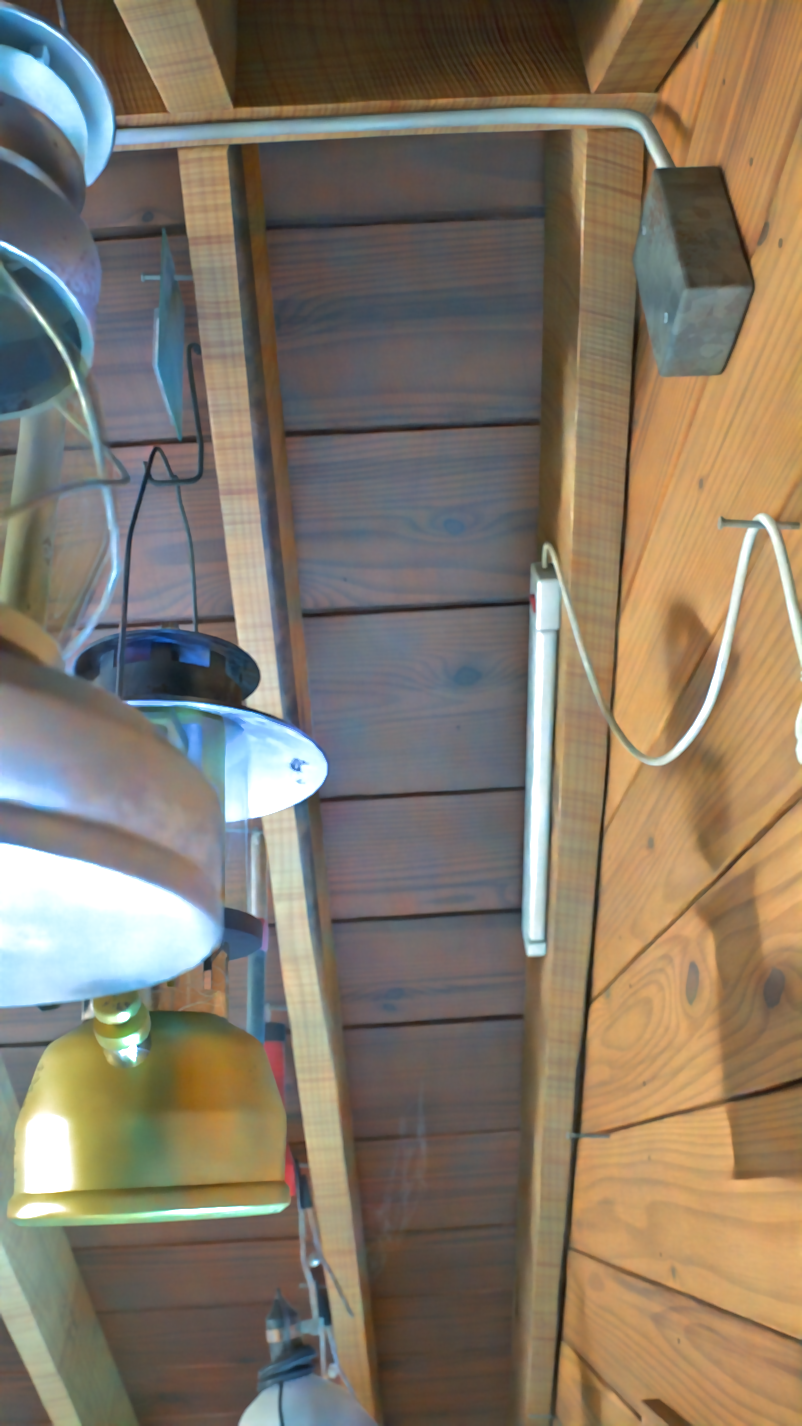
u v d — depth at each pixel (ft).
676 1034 2.617
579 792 3.282
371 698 3.702
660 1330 2.919
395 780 3.882
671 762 2.537
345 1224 4.358
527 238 2.958
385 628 3.567
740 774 2.043
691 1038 2.482
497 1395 6.206
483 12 2.404
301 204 2.889
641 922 2.933
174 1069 1.721
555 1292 4.700
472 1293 5.611
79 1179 1.628
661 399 2.430
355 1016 4.490
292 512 3.344
